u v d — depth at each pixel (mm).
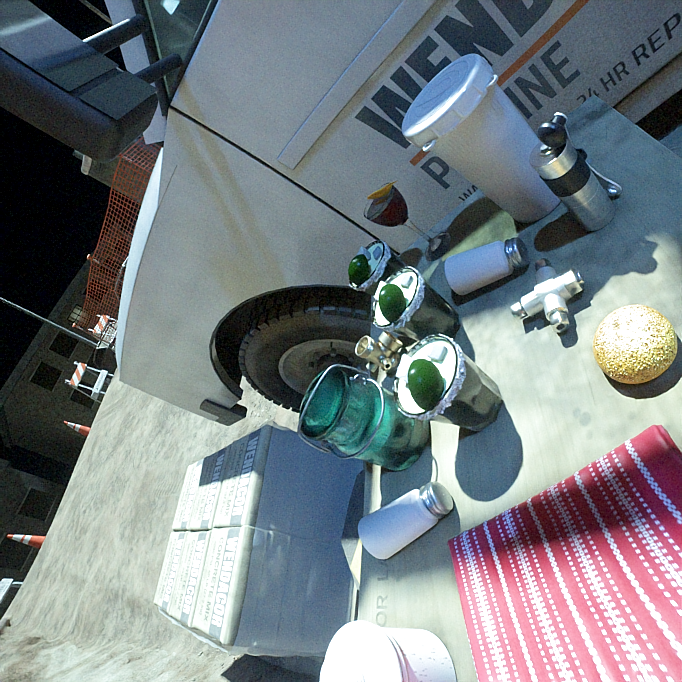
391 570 415
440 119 370
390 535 389
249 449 1474
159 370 1682
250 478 1348
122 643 2541
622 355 281
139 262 1178
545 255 441
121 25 627
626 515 242
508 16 601
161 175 932
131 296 1308
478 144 397
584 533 261
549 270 397
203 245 1113
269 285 1225
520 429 372
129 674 1984
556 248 430
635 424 275
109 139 539
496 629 276
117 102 541
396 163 875
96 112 511
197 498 1749
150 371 1698
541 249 451
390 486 488
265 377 1641
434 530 398
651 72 642
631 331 279
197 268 1186
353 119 798
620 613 219
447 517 393
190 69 717
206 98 769
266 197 978
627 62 634
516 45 637
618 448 267
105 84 543
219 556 1271
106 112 516
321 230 1050
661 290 300
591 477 275
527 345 411
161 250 1135
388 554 398
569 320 377
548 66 657
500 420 398
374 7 613
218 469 1673
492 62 668
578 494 278
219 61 704
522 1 581
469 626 291
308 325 1354
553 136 315
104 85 540
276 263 1153
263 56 696
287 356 1559
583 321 361
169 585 1569
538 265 413
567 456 315
